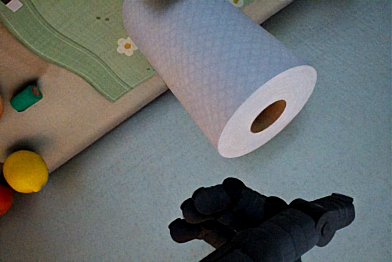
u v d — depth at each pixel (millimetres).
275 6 505
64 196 498
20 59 327
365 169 377
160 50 290
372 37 458
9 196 451
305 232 109
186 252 398
